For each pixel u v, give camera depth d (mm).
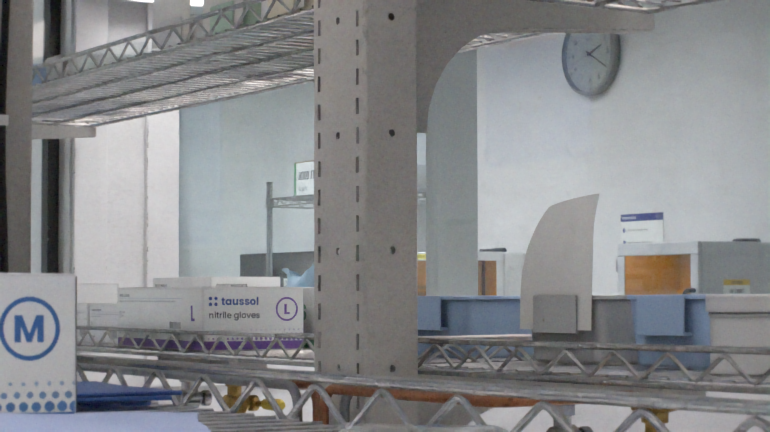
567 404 1377
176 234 3068
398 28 1580
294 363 1784
